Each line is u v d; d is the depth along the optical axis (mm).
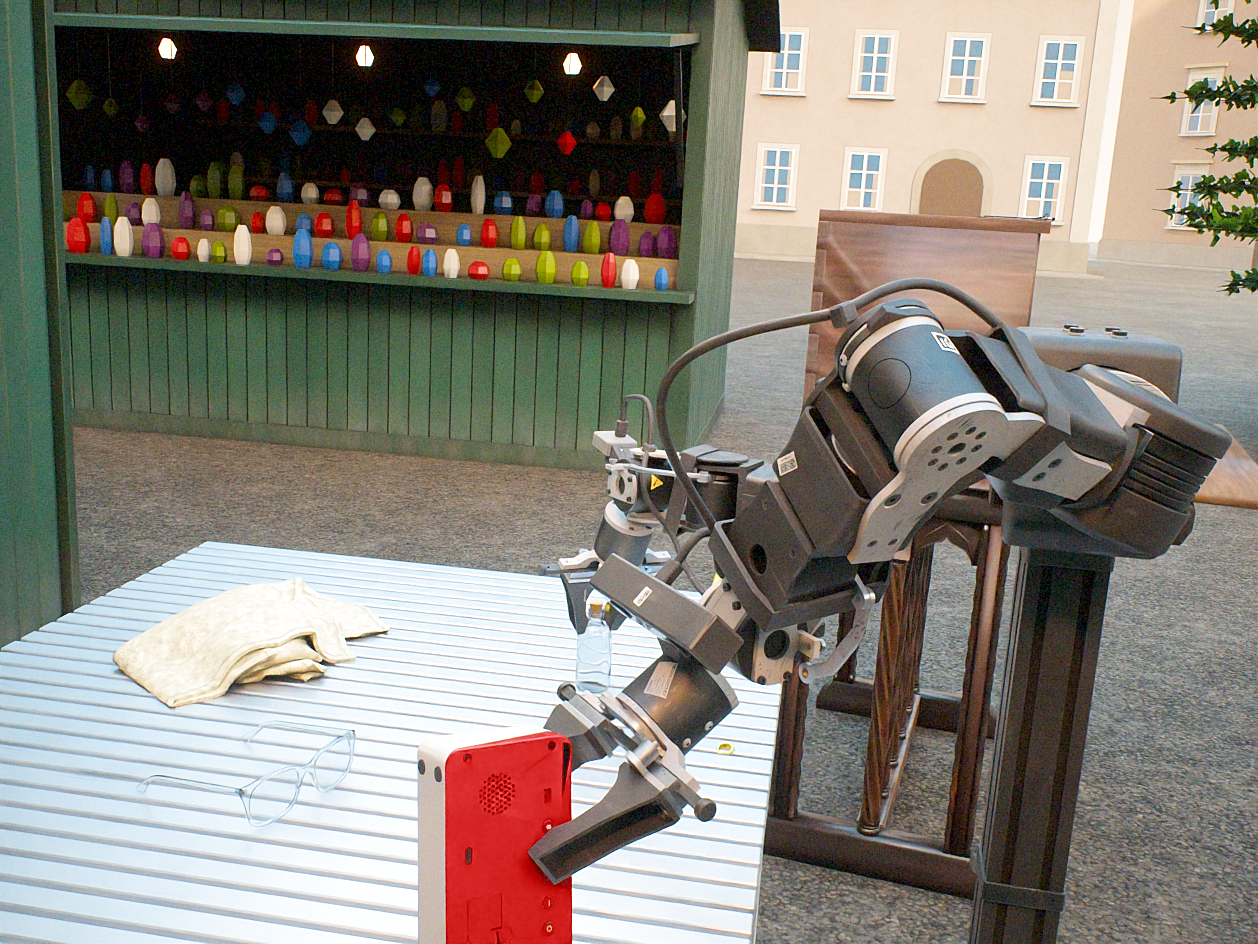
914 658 3057
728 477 1212
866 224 2233
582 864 711
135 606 1553
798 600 711
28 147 3282
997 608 2298
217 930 891
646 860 1018
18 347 3315
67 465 3555
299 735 1214
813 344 2307
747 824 1094
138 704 1265
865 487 643
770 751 1236
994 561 2283
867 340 634
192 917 905
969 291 2197
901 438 608
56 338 3473
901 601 2374
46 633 1446
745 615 730
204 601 1448
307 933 894
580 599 1309
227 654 1317
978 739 2374
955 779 2388
